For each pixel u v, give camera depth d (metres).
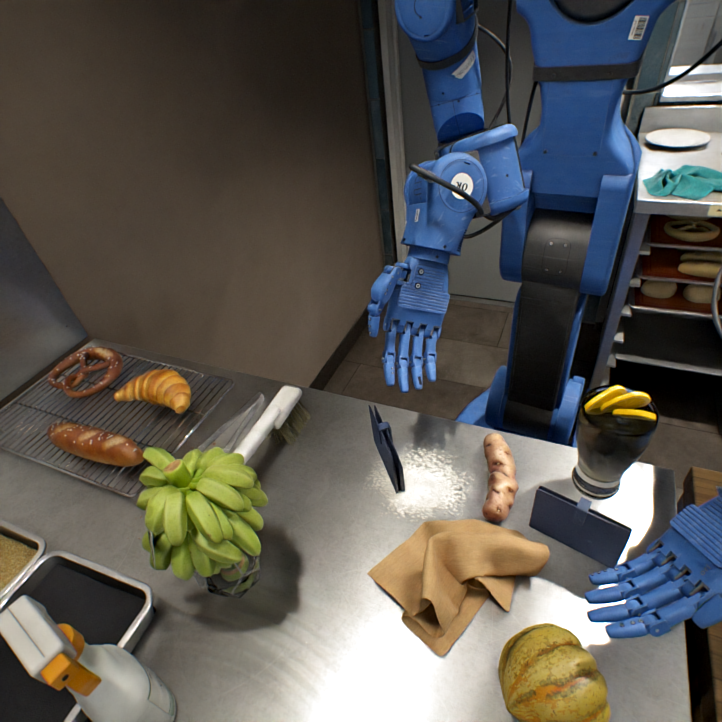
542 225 0.858
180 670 0.523
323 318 2.093
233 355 1.558
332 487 0.687
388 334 0.618
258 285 1.614
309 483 0.697
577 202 0.826
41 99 0.891
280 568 0.602
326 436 0.763
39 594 0.581
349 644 0.526
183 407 0.785
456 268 2.570
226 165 1.368
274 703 0.490
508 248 0.882
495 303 2.583
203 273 1.362
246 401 0.845
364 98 2.069
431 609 0.531
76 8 0.921
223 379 0.876
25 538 0.634
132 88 1.055
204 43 1.216
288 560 0.609
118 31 1.004
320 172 1.847
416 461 0.706
